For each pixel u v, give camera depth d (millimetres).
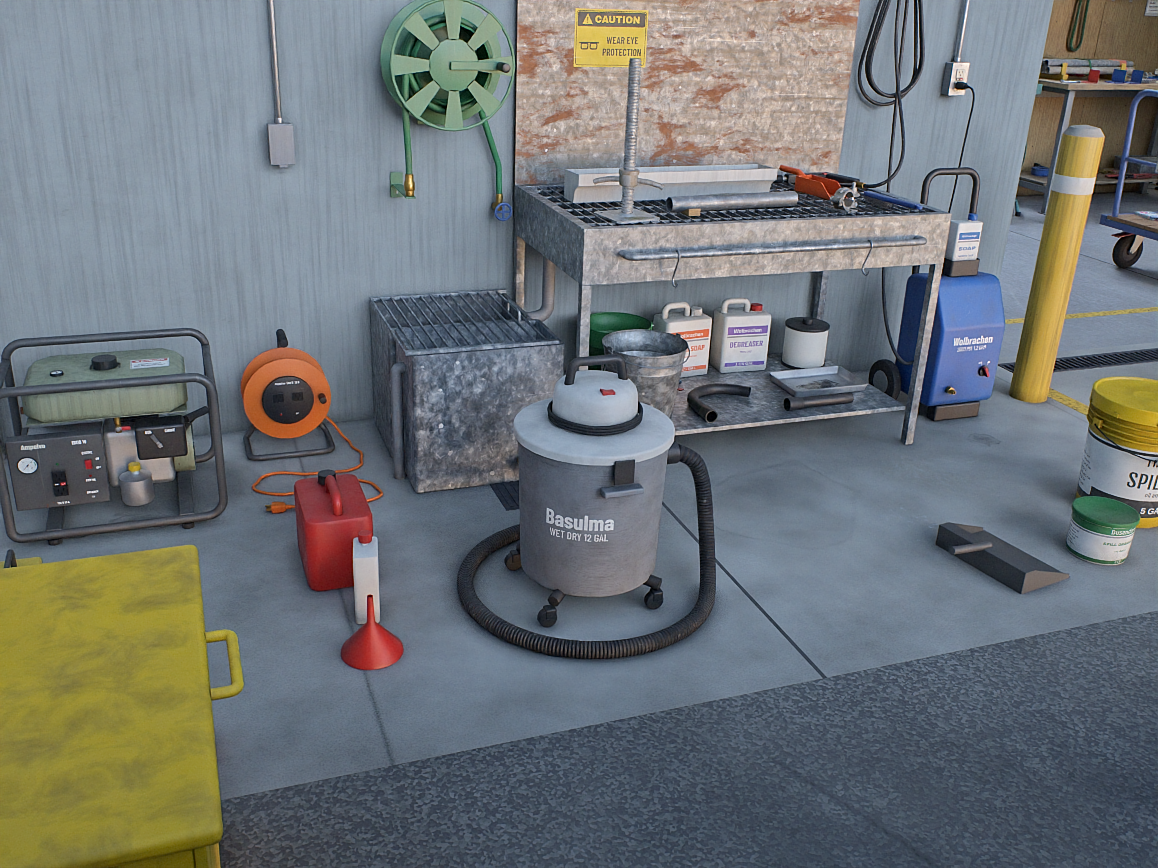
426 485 3307
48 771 1293
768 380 3951
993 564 2965
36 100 3113
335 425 3624
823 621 2743
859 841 2051
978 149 4275
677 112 3757
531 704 2392
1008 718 2411
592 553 2610
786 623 2729
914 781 2210
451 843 2007
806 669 2552
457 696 2408
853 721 2380
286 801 2090
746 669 2542
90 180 3239
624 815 2090
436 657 2539
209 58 3224
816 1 3777
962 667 2583
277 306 3571
